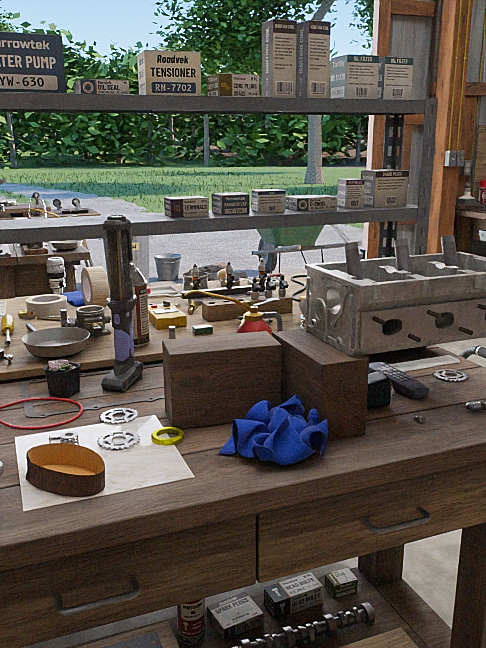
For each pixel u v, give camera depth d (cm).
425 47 443.5
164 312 169.6
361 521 109.3
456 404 122.9
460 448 105.4
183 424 112.3
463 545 134.5
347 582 166.6
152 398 125.8
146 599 97.3
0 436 110.4
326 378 104.0
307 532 105.5
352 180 161.1
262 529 102.0
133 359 133.3
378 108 152.1
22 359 143.3
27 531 83.4
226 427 113.3
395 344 109.3
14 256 283.9
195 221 142.7
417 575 205.8
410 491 111.6
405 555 215.7
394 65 156.1
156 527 88.0
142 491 92.8
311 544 106.5
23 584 89.2
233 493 92.1
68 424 114.9
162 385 132.9
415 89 447.0
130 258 128.1
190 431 111.8
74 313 181.3
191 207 147.1
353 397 107.0
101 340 156.6
